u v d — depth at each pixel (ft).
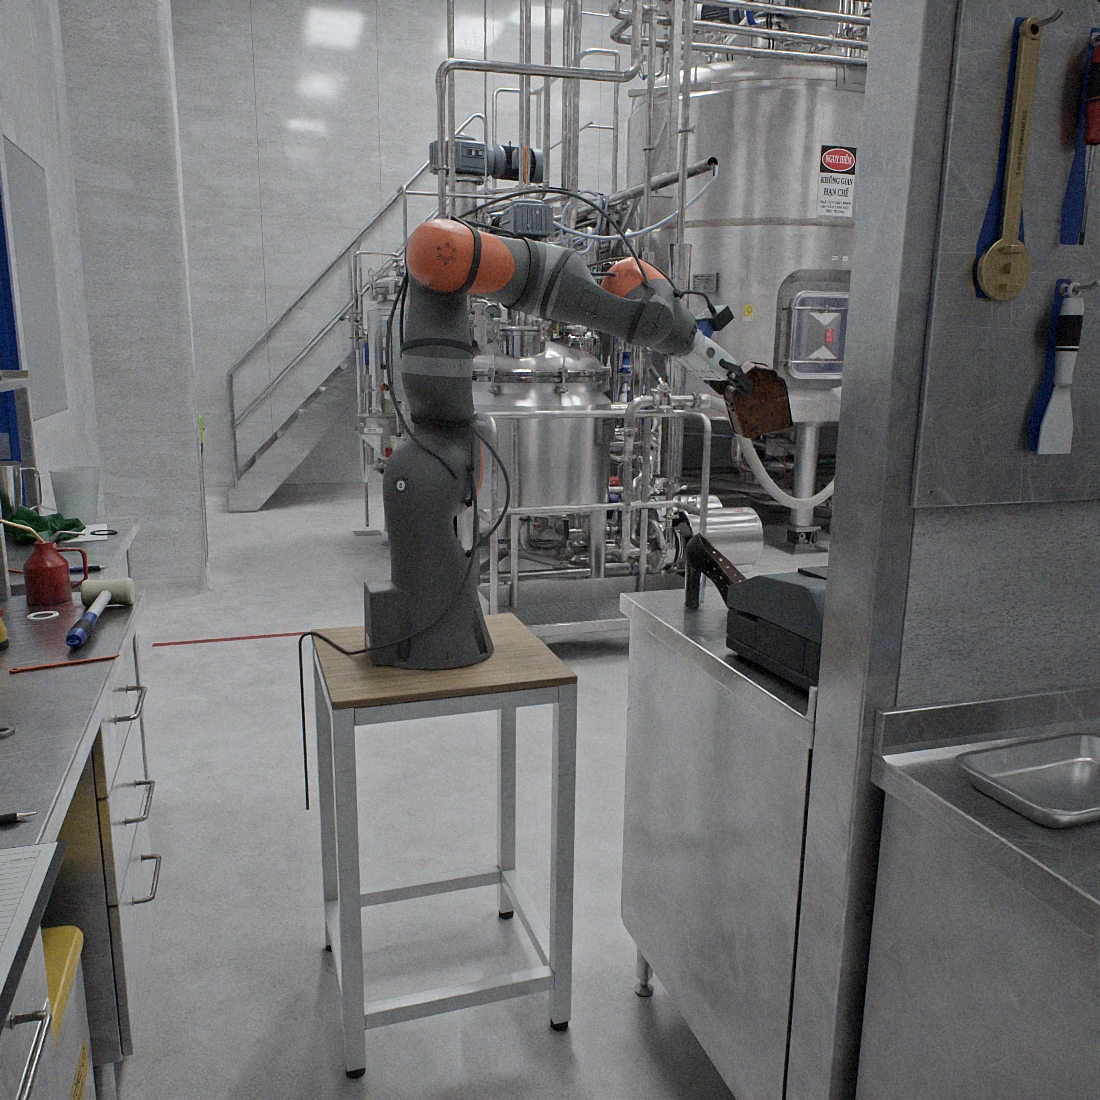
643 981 6.796
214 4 25.269
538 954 6.685
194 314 26.722
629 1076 6.045
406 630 6.027
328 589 17.813
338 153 26.974
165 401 16.502
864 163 3.676
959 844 3.513
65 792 3.611
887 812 3.914
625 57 28.855
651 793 6.171
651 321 5.777
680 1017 6.582
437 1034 6.392
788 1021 4.661
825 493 18.972
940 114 3.415
